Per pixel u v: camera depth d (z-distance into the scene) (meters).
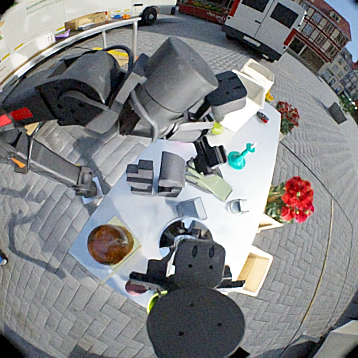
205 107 0.162
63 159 0.272
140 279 0.159
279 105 1.126
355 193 2.060
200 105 0.166
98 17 0.626
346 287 0.967
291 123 1.031
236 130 0.708
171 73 0.085
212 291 0.081
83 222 0.829
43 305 0.426
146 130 0.143
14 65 0.261
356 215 1.746
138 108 0.107
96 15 0.590
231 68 2.210
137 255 0.417
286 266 1.004
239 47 3.304
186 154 0.604
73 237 0.767
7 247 0.487
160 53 0.081
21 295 0.351
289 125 1.054
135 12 2.034
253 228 0.541
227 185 0.579
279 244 1.079
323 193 1.529
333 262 1.130
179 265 0.113
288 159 1.540
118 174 1.023
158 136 0.164
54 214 0.782
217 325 0.054
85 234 0.398
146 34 2.341
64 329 0.391
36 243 0.642
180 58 0.076
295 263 1.030
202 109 0.168
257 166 0.672
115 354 0.415
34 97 0.073
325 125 2.719
